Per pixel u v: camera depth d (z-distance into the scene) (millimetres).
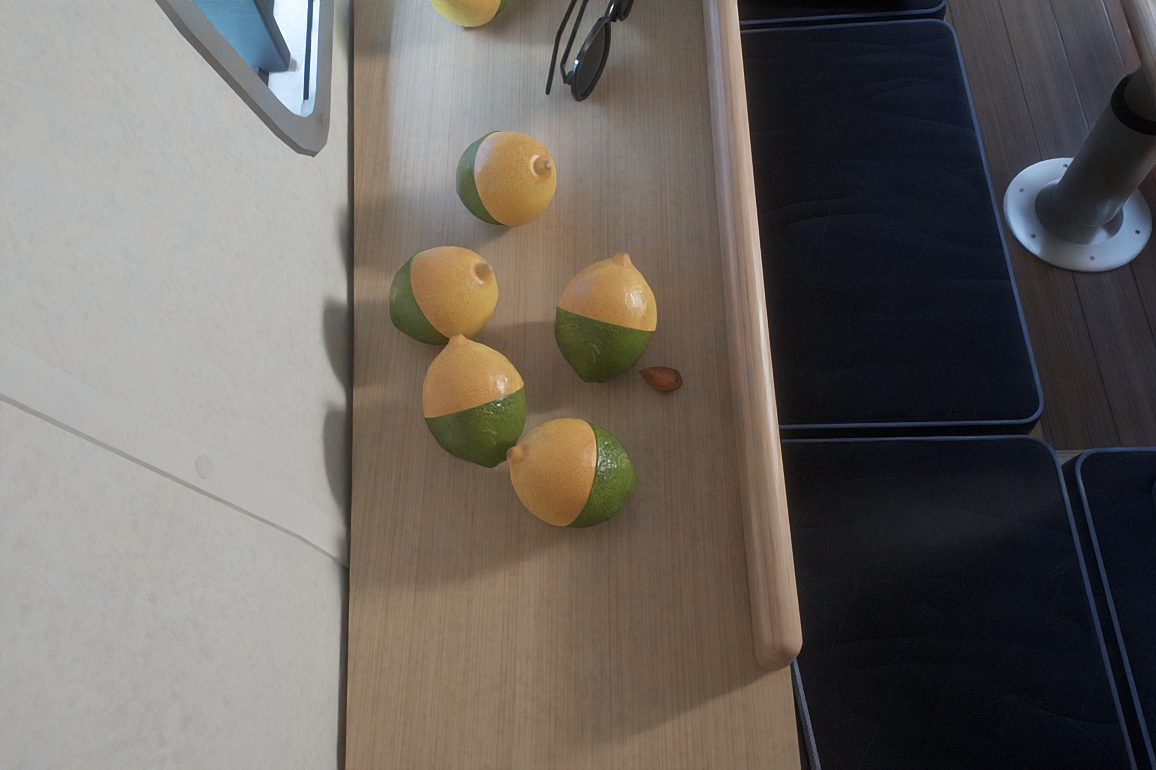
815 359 1101
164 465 383
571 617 484
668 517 503
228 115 495
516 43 667
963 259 1147
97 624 335
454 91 652
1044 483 1020
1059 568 977
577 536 502
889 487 1026
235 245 472
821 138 1240
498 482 520
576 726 460
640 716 460
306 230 545
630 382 541
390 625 489
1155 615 949
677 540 497
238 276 468
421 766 458
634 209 596
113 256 387
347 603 507
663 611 481
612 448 473
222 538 410
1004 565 979
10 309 331
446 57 667
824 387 1086
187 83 466
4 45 358
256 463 446
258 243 493
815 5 1355
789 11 1355
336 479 521
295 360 500
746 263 512
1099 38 1852
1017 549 986
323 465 508
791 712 455
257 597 424
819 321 1122
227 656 396
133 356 384
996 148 1755
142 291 398
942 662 938
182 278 426
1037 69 1830
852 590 975
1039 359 1559
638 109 632
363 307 579
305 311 522
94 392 357
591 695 466
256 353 467
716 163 584
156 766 346
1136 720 920
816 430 1078
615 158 615
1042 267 1636
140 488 370
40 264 349
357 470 530
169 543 378
